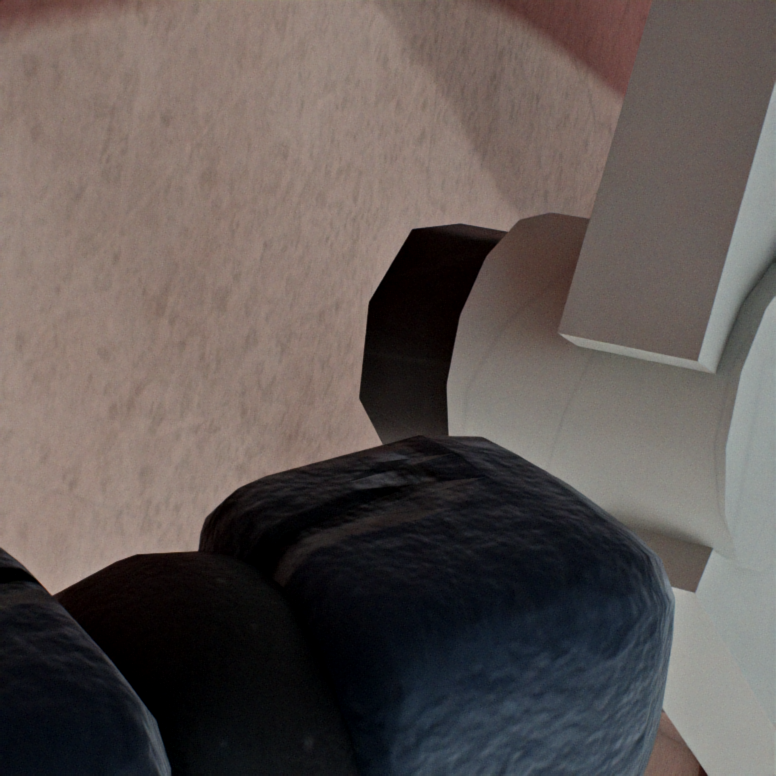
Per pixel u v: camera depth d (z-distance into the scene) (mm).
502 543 83
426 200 422
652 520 181
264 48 322
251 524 84
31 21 251
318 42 343
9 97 251
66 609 80
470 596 80
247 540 84
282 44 328
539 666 81
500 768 82
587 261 176
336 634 79
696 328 171
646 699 86
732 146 173
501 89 454
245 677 77
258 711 77
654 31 178
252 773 76
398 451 89
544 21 473
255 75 321
